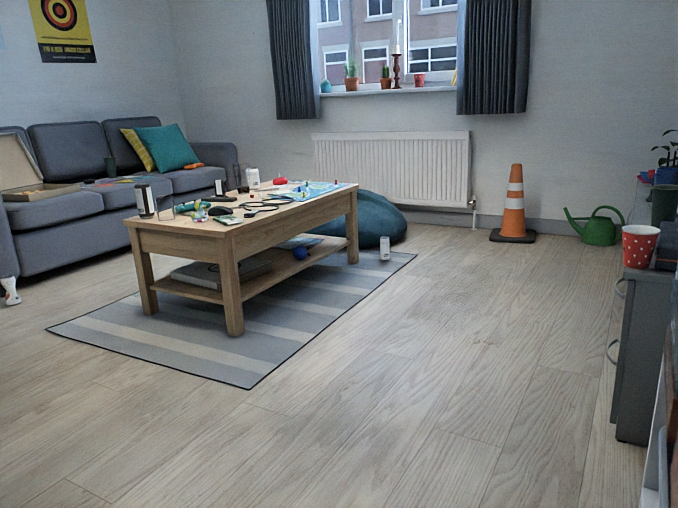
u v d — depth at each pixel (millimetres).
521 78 2997
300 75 3702
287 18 3624
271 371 1761
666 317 1197
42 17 3427
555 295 2286
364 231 3049
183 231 1993
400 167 3547
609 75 2845
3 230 2528
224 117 4330
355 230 2790
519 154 3206
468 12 3019
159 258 3148
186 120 4561
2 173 2902
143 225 2107
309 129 3936
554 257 2791
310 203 2354
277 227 2197
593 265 2638
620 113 2870
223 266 1952
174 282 2276
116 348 1988
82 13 3661
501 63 2994
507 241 3097
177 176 3462
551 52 2958
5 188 2881
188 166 3627
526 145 3170
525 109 3086
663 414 1008
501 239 3108
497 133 3238
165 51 4319
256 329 2089
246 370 1776
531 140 3147
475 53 3070
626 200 2977
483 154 3319
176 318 2239
